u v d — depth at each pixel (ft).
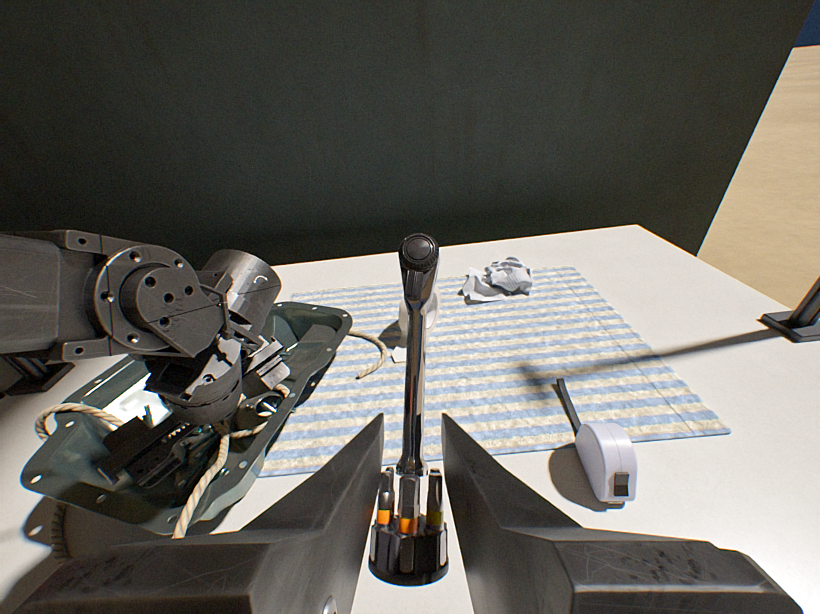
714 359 1.556
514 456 1.245
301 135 2.877
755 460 1.164
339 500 0.230
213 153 2.910
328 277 2.566
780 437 1.225
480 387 1.518
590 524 1.043
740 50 2.762
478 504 0.243
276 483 1.238
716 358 1.560
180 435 0.961
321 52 2.566
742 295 1.938
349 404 1.501
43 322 0.462
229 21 2.430
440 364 1.662
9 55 2.461
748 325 1.726
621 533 0.173
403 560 0.311
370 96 2.750
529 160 3.132
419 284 0.416
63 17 2.364
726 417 1.307
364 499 0.290
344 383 1.611
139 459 0.899
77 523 1.185
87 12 2.357
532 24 2.562
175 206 3.143
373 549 0.331
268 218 3.269
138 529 1.149
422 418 0.385
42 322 0.461
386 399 1.506
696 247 3.817
